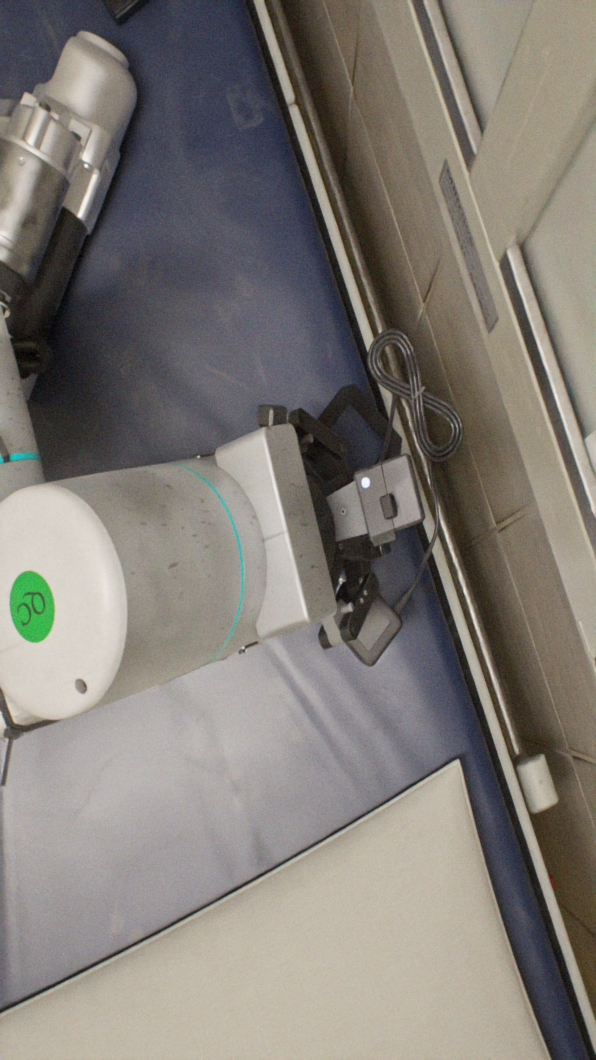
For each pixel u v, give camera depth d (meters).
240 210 1.323
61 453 1.313
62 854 1.290
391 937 1.195
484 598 1.752
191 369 1.315
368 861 1.213
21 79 1.332
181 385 1.315
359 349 1.375
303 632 1.301
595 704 1.281
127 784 1.294
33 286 1.239
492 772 1.303
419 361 1.670
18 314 1.236
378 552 1.024
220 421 1.313
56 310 1.273
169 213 1.322
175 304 1.318
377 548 1.024
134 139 1.328
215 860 1.291
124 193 1.324
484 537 1.615
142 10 1.335
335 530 0.930
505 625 1.655
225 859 1.291
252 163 1.326
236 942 1.204
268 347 1.317
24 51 1.333
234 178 1.325
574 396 0.699
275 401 1.315
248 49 1.334
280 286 1.320
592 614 0.754
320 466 1.007
